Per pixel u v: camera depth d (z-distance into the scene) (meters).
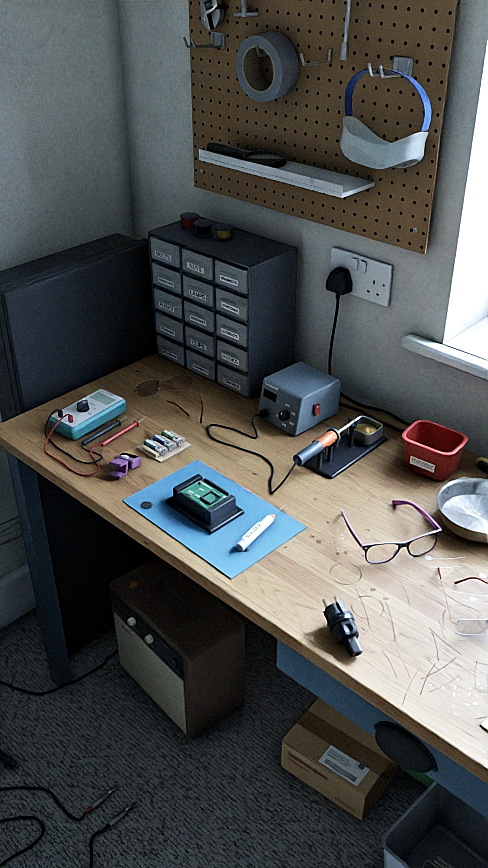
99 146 1.891
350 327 1.698
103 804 1.807
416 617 1.222
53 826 1.763
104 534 2.069
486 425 1.560
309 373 1.670
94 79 1.813
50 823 1.769
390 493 1.475
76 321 1.737
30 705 2.029
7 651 2.174
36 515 1.771
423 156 1.393
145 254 1.808
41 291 1.641
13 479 1.722
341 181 1.483
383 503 1.450
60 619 1.961
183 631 1.836
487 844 1.669
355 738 1.833
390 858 1.566
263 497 1.466
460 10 1.271
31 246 1.860
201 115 1.713
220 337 1.729
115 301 1.796
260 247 1.670
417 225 1.458
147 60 1.791
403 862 1.535
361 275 1.611
